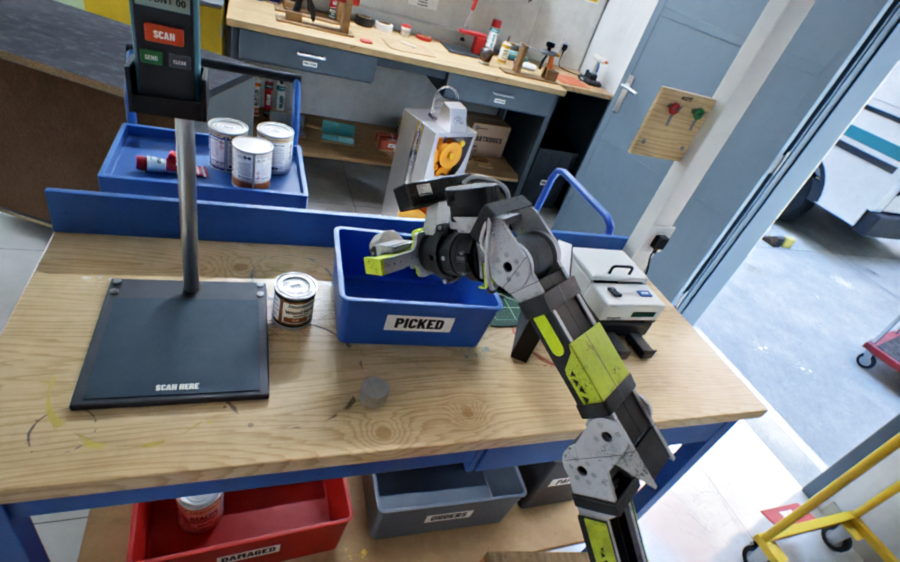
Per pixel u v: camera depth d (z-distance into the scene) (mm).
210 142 1346
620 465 522
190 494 730
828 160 4474
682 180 1244
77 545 1279
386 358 910
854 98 2105
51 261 876
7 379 685
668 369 1117
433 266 628
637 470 510
